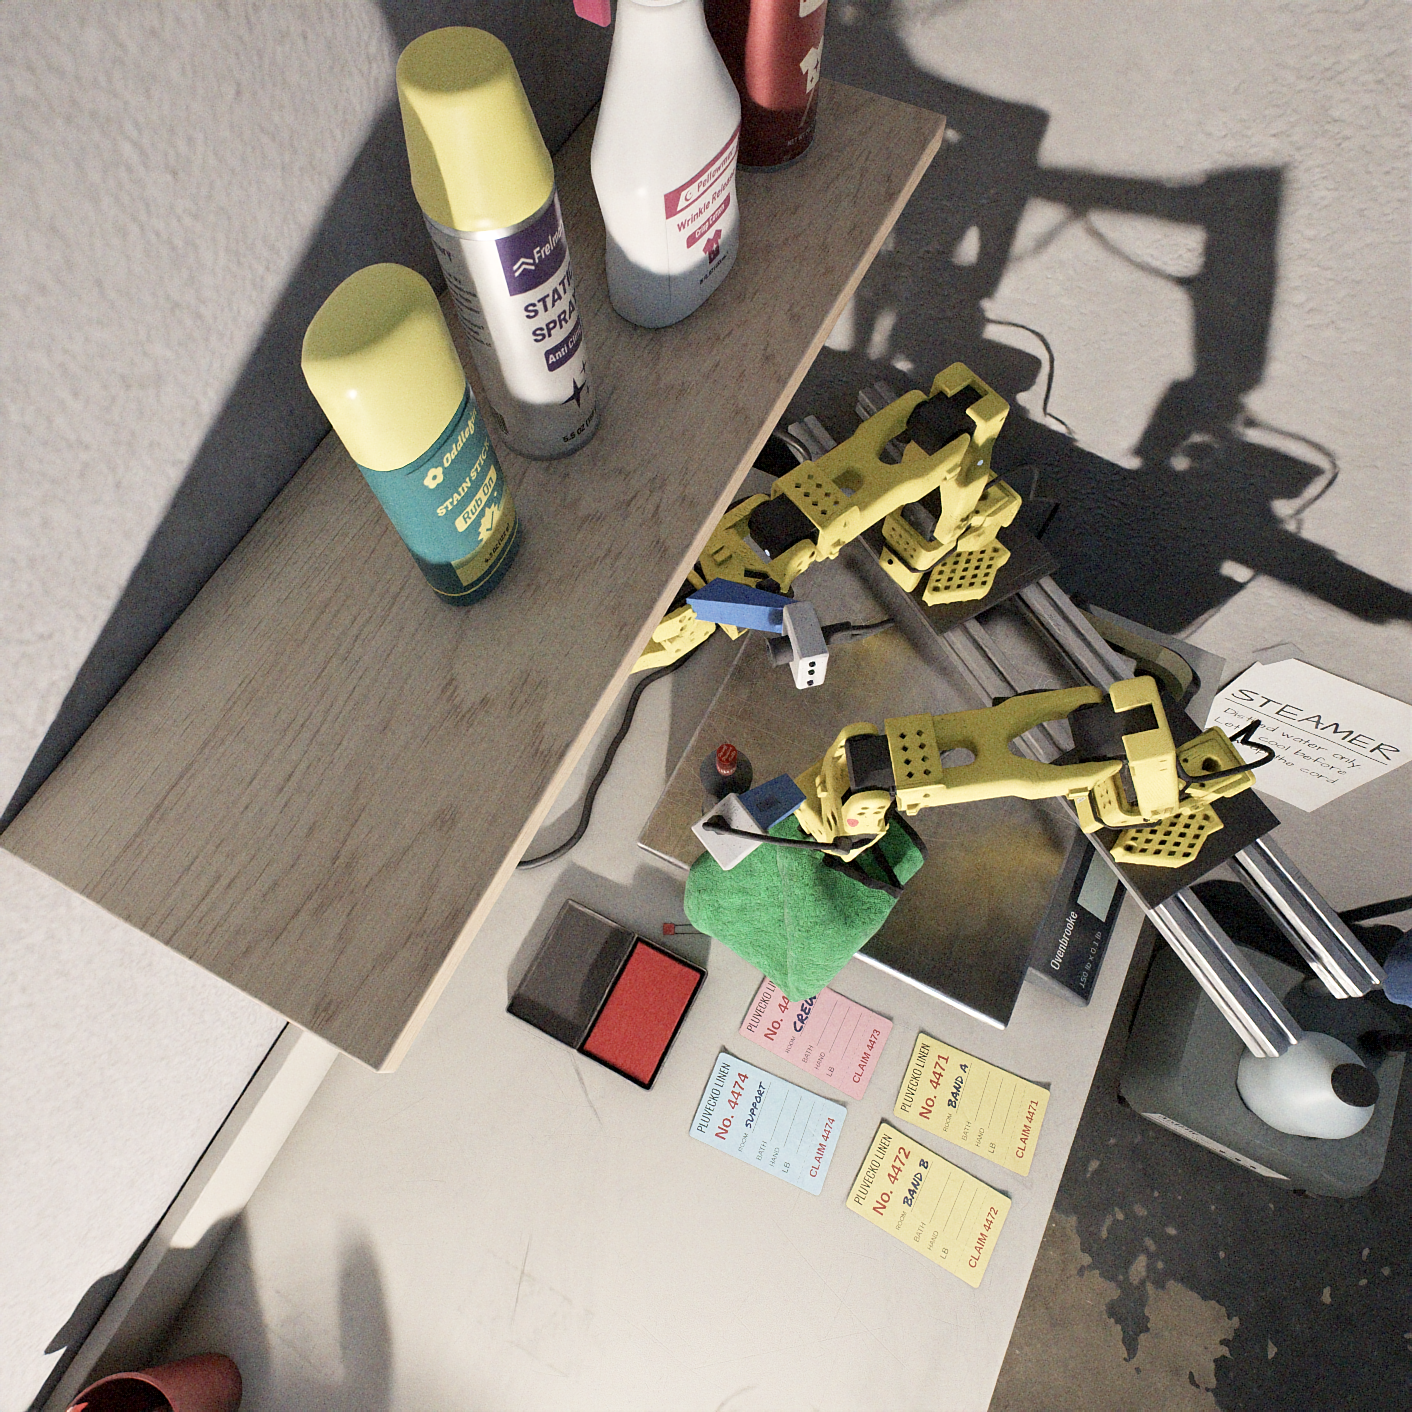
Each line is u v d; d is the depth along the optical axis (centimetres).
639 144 38.4
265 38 33.4
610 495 43.3
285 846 37.0
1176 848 69.1
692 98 37.8
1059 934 73.6
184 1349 68.2
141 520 37.4
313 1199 71.9
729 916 72.3
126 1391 62.5
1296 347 70.0
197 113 32.3
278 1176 72.5
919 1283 69.1
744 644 82.4
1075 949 74.1
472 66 28.7
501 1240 70.6
